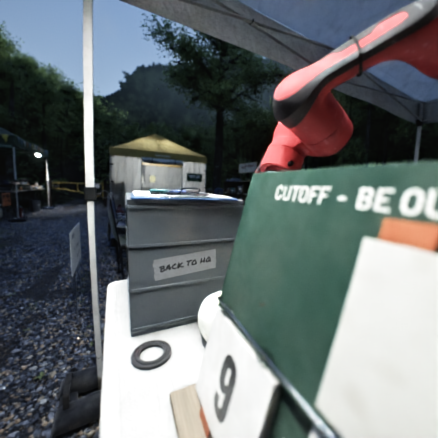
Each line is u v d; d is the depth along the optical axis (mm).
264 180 297
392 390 115
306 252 204
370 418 121
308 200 217
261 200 292
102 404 302
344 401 135
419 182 136
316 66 349
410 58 298
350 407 131
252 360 217
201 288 504
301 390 173
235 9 1187
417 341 111
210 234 498
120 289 644
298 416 170
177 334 461
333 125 394
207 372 288
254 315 249
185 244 471
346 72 325
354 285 149
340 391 139
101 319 1664
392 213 146
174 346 425
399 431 108
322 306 176
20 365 1191
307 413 154
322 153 448
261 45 1300
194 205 470
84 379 1051
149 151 6923
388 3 1299
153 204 434
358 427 125
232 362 245
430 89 2174
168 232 453
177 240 464
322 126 390
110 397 311
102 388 327
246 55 10002
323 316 173
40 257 2915
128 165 6678
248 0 1190
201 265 496
